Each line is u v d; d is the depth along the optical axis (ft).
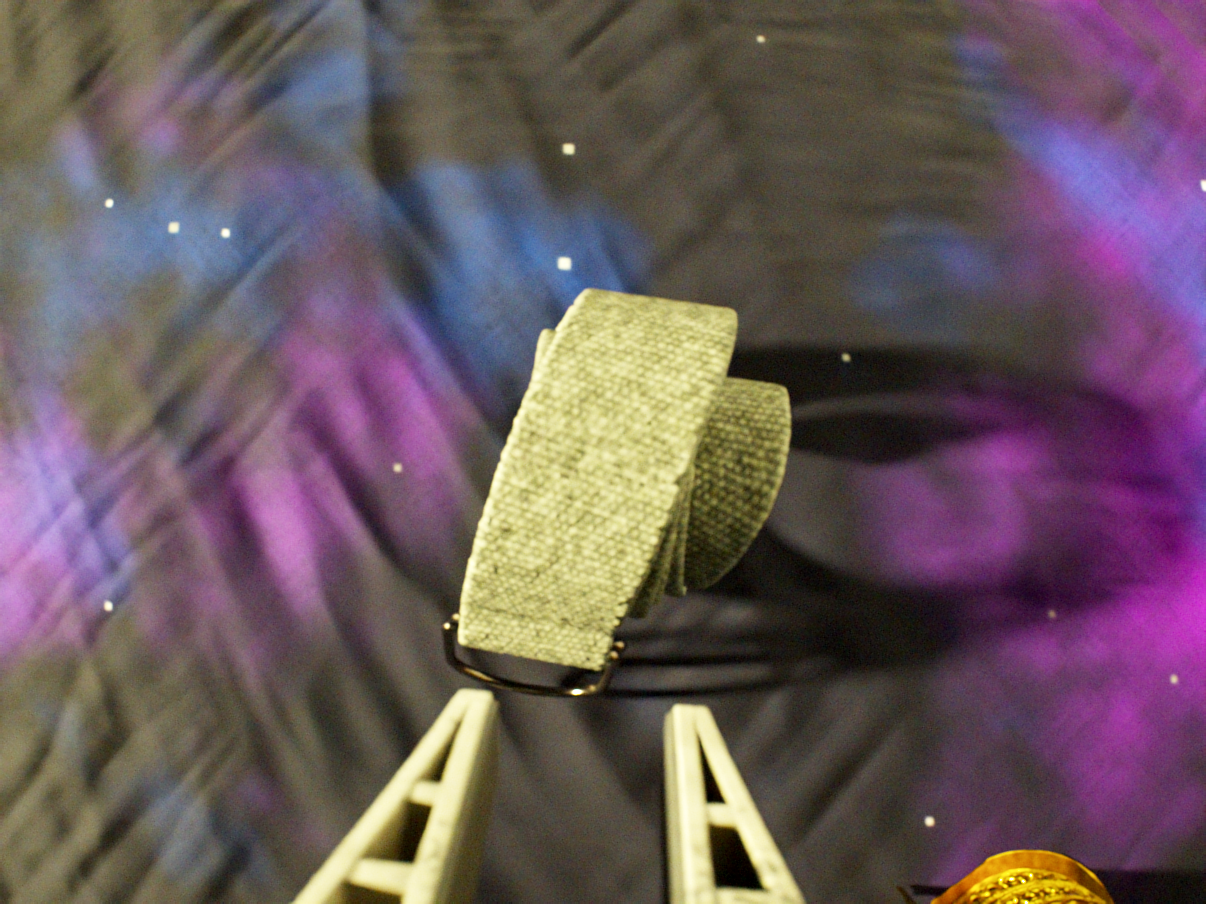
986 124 0.834
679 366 0.544
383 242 0.828
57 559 0.789
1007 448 0.785
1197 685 0.746
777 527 0.779
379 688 0.765
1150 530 0.769
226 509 0.793
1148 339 0.797
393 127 0.847
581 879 0.736
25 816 0.752
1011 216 0.819
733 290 0.813
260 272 0.827
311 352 0.813
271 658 0.771
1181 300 0.803
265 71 0.862
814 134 0.836
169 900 0.738
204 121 0.855
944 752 0.745
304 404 0.806
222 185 0.843
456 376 0.806
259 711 0.764
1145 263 0.809
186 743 0.761
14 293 0.832
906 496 0.780
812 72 0.846
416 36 0.863
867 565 0.772
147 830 0.749
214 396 0.809
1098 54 0.846
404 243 0.828
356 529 0.787
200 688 0.768
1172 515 0.771
